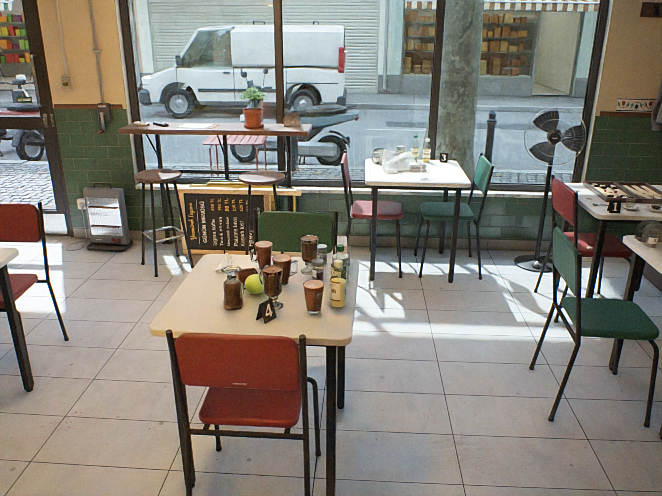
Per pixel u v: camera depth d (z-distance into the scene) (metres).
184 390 2.080
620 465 2.355
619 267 4.330
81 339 3.290
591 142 4.305
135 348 3.205
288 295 2.166
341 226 4.673
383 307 3.694
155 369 3.010
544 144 3.989
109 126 4.485
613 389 2.858
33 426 2.566
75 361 3.073
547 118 3.959
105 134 4.511
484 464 2.365
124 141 4.523
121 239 4.608
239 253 4.492
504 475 2.305
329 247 2.880
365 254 4.551
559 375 2.976
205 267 2.412
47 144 4.594
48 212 4.813
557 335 3.365
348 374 2.980
